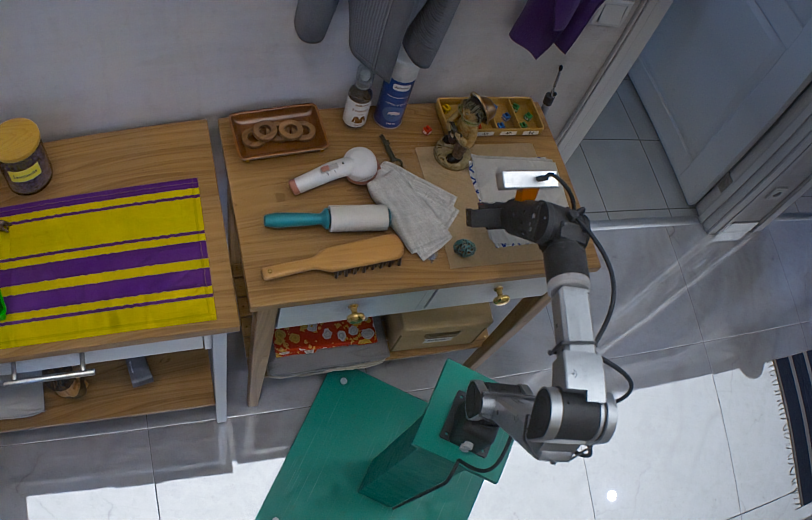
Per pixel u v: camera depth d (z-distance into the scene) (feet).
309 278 4.070
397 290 4.071
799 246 7.222
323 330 5.842
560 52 4.038
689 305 6.908
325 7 3.137
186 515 6.246
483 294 4.477
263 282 4.060
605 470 6.360
